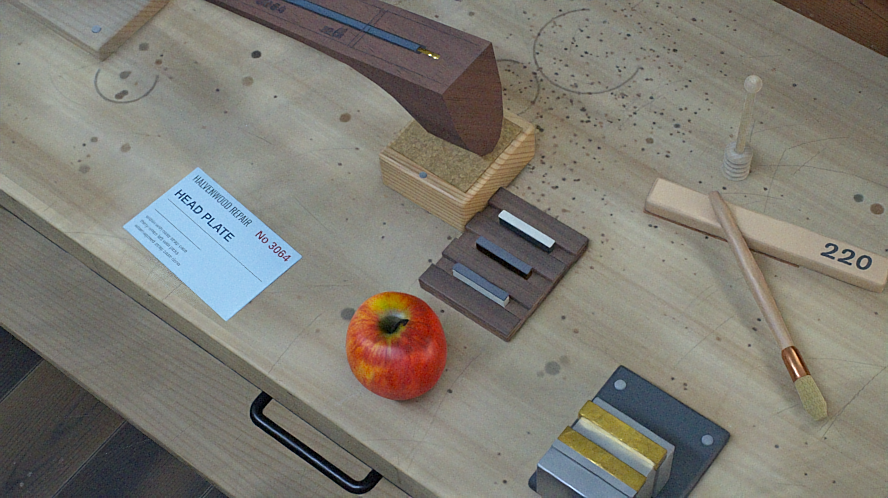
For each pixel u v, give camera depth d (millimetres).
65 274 1889
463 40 1037
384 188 1134
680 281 1077
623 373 1027
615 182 1125
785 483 991
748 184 1117
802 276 1073
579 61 1187
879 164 1120
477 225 1096
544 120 1159
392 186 1126
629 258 1089
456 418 1030
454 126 1034
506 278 1071
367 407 1038
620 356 1048
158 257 1111
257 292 1090
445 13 1221
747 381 1032
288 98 1184
